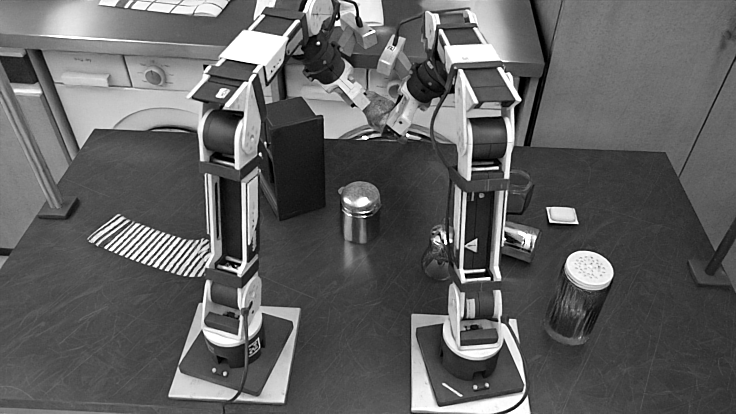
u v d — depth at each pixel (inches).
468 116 63.05
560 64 57.17
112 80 63.77
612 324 42.66
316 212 50.72
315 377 39.31
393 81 60.41
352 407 37.80
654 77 57.25
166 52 57.86
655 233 49.32
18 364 39.87
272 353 39.40
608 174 54.77
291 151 45.81
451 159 56.15
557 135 62.55
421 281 45.33
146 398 38.14
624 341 41.63
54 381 38.98
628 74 57.27
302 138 45.50
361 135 64.47
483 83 31.52
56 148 68.42
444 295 44.38
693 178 64.73
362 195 45.90
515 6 63.70
